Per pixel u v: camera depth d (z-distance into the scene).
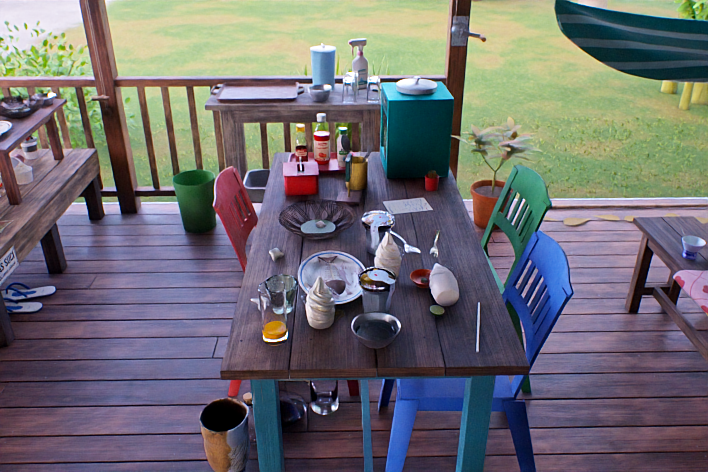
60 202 3.079
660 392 2.418
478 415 1.600
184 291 3.025
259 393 1.547
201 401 2.369
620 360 2.583
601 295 3.003
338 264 1.797
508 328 1.549
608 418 2.297
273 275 1.762
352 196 2.191
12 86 3.403
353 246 1.908
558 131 5.083
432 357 1.451
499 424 2.270
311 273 1.752
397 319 1.510
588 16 3.341
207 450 1.972
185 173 3.565
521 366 1.426
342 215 2.027
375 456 2.140
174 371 2.518
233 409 2.046
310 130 3.584
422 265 1.830
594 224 3.651
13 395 2.395
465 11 3.257
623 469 2.093
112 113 3.467
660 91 6.127
